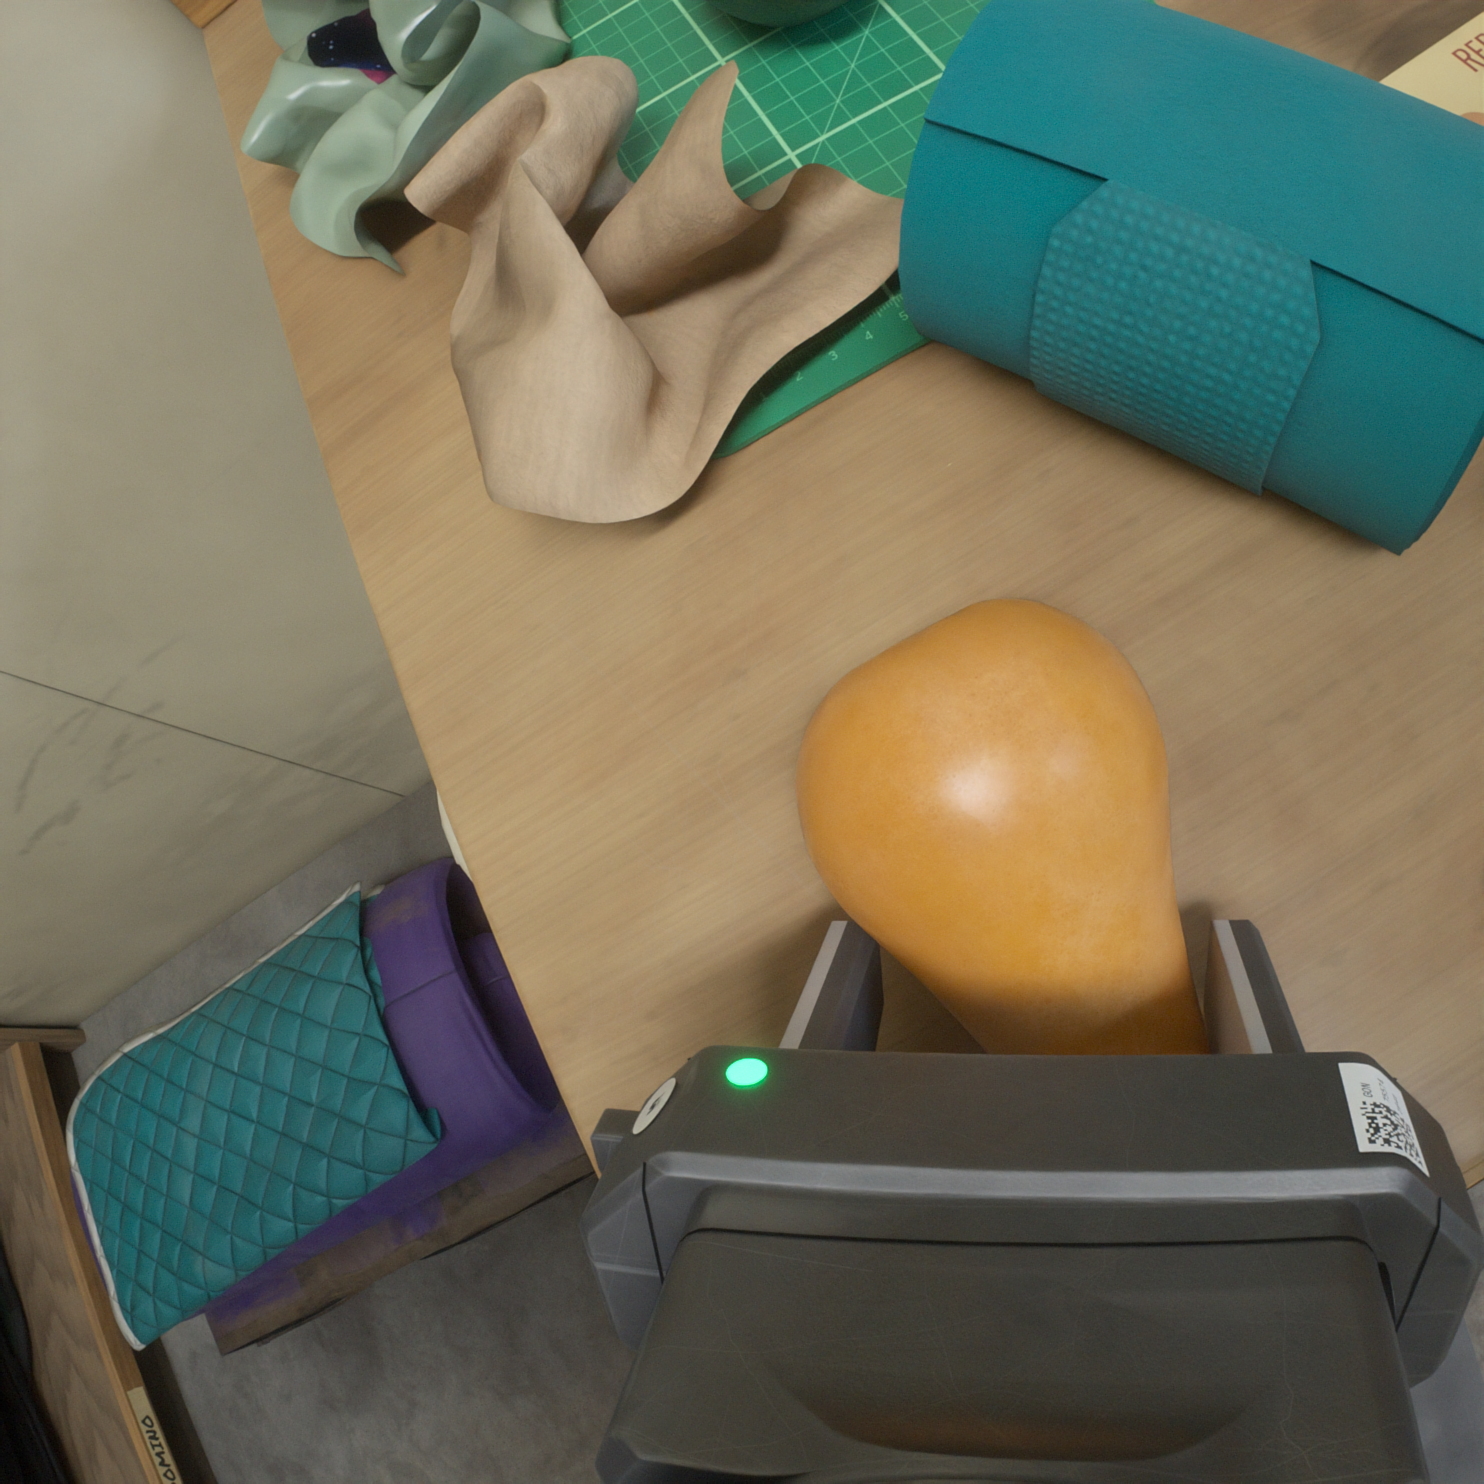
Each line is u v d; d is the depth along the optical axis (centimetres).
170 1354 117.9
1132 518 23.3
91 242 47.1
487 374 23.3
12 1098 118.3
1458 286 14.6
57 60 38.0
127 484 62.6
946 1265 11.2
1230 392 17.7
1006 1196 12.0
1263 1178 11.3
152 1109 95.0
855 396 25.8
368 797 117.3
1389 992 19.8
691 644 25.8
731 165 28.1
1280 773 21.3
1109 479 23.6
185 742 90.6
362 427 30.4
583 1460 100.7
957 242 19.0
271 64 36.8
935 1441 8.9
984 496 24.4
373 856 121.8
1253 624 22.1
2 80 37.2
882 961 23.0
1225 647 22.2
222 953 126.1
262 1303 104.1
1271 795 21.3
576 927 25.2
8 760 78.9
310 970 93.3
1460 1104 18.9
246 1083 91.5
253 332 58.1
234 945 125.7
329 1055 89.8
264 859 117.8
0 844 88.0
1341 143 15.2
